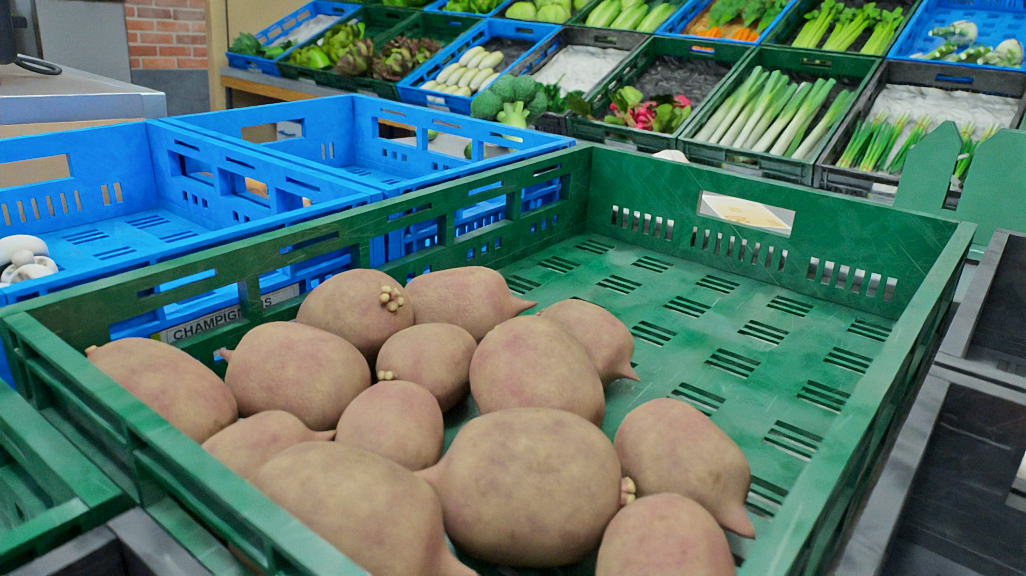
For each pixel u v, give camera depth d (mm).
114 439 314
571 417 361
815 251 680
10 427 329
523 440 341
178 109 4642
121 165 799
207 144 737
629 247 797
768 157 1953
